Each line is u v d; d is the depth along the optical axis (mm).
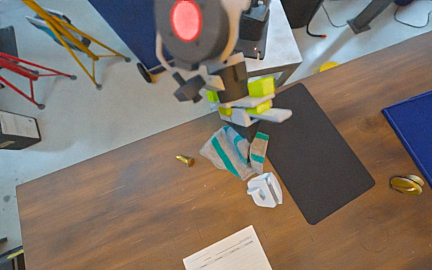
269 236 363
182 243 359
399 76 455
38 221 367
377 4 1356
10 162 1274
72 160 1280
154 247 357
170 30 115
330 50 1522
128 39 1007
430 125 348
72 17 1589
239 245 357
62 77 1443
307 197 378
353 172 391
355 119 426
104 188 384
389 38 1557
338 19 1603
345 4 1646
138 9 871
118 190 383
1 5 1617
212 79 185
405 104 376
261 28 403
